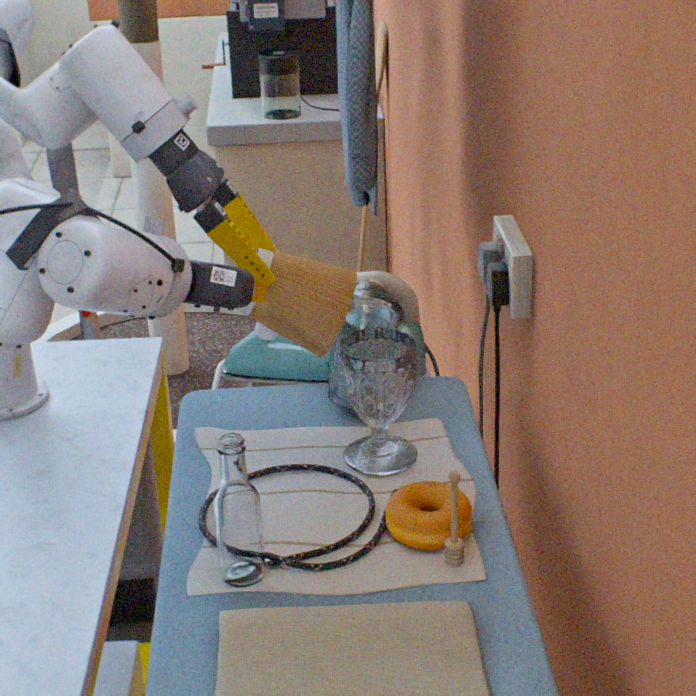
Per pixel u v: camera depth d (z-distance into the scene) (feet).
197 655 4.028
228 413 5.426
